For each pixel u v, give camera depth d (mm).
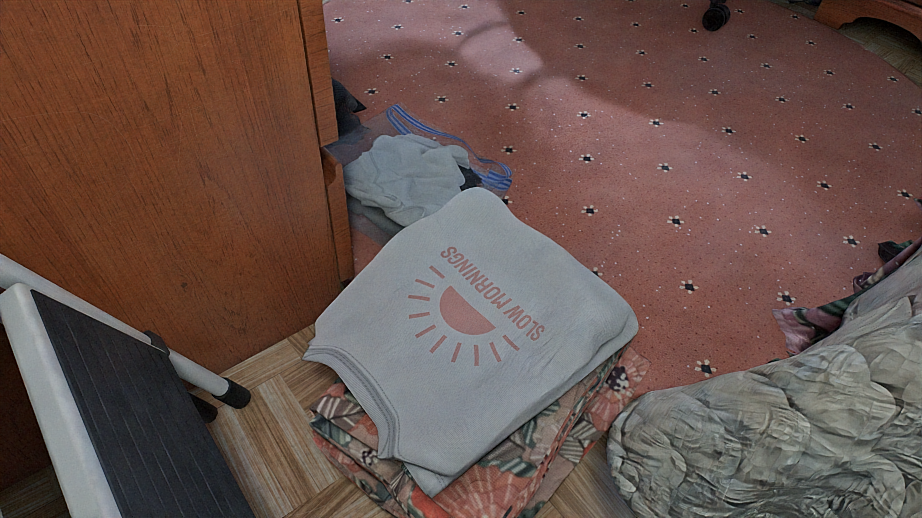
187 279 635
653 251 955
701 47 1447
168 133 520
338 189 697
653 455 488
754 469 424
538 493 636
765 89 1326
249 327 747
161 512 368
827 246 986
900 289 550
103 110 474
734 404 429
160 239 582
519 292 693
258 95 554
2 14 395
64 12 416
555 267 699
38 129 452
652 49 1426
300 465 690
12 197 470
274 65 545
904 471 379
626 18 1534
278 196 645
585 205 1023
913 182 1120
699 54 1422
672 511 491
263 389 755
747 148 1166
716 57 1416
